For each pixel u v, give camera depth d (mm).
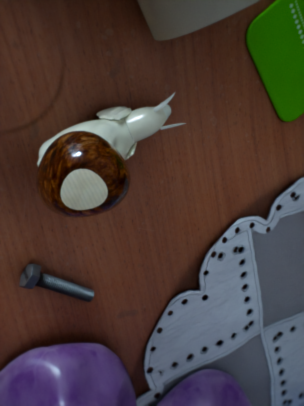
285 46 253
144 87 226
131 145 209
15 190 212
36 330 239
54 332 245
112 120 201
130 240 249
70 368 223
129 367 276
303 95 270
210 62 239
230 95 251
